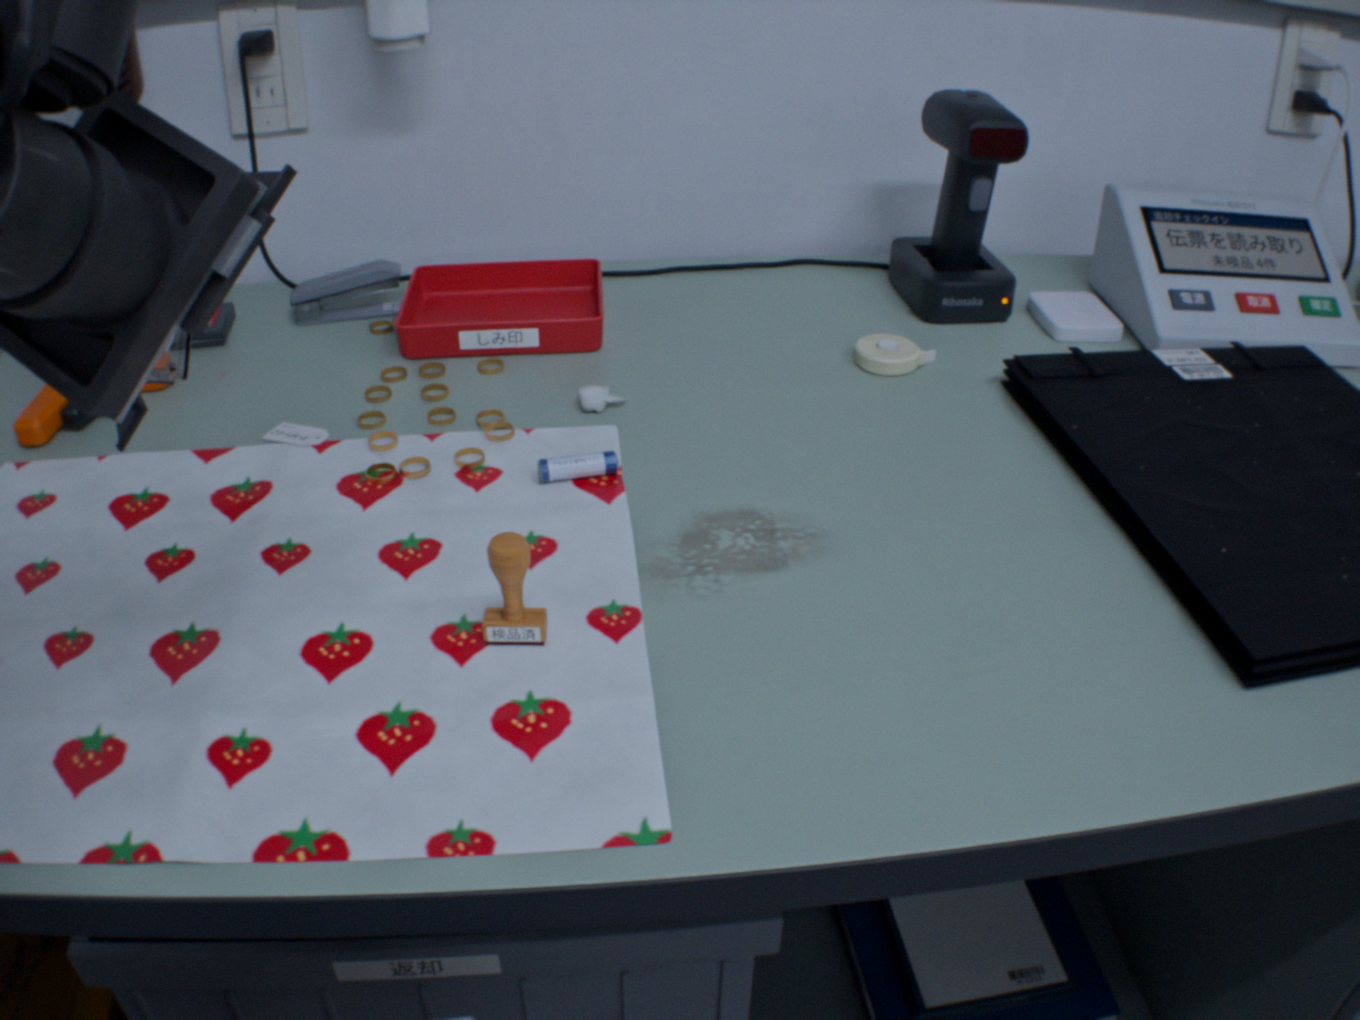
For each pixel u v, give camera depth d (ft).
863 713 1.853
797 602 2.100
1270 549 2.077
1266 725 1.801
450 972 2.642
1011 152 2.843
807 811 1.676
